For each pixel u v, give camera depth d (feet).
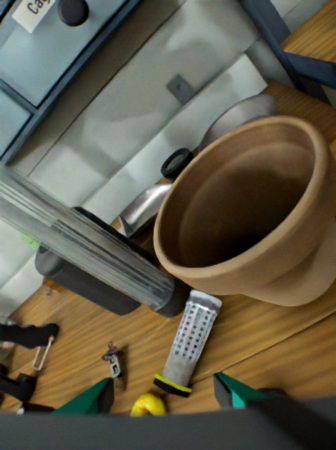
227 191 0.698
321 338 0.543
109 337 1.072
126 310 1.045
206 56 1.252
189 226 0.671
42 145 1.453
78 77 1.269
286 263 0.400
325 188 0.378
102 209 1.641
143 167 1.501
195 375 0.709
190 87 1.334
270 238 0.380
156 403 0.699
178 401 0.697
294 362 0.555
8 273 1.994
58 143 1.454
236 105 1.183
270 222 0.725
